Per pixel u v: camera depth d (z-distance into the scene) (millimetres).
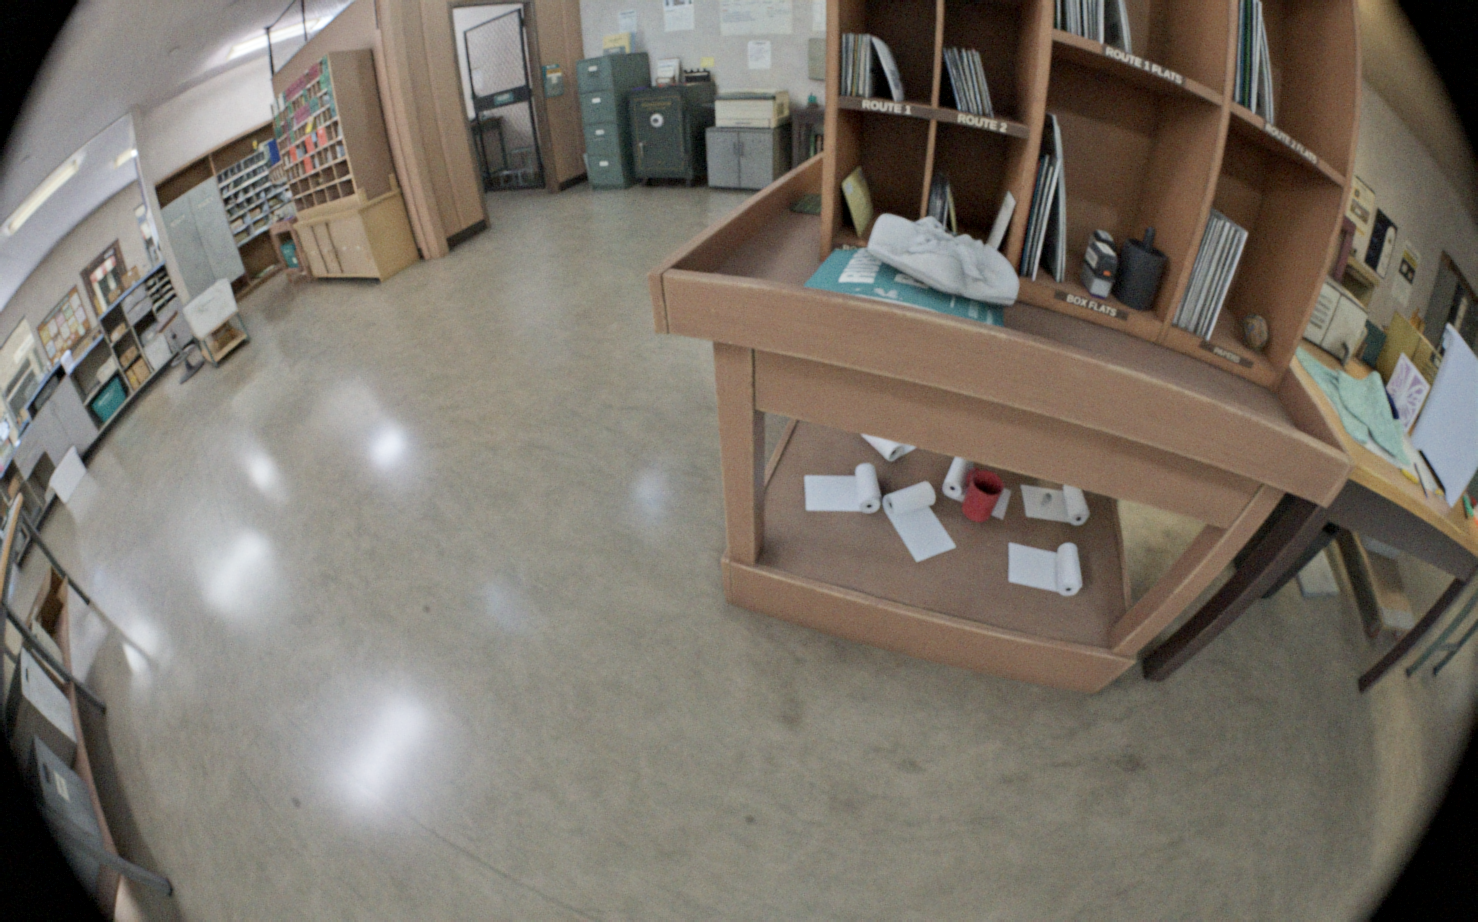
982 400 595
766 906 652
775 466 1254
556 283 2632
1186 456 463
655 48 3747
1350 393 418
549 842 735
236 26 1537
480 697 970
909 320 529
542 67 3551
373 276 3055
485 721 926
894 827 755
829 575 1016
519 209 4098
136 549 1118
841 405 691
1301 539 474
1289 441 362
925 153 817
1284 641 804
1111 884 533
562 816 782
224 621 990
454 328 2326
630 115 3745
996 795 769
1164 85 412
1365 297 1614
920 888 647
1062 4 394
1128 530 1239
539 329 2231
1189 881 444
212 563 1156
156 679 720
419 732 881
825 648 1075
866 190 855
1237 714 715
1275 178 439
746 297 592
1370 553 755
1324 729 513
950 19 618
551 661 1054
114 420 2077
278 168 2919
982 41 623
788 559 1051
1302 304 419
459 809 759
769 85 3709
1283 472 386
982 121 542
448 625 1108
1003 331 498
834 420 713
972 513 1087
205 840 417
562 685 1010
